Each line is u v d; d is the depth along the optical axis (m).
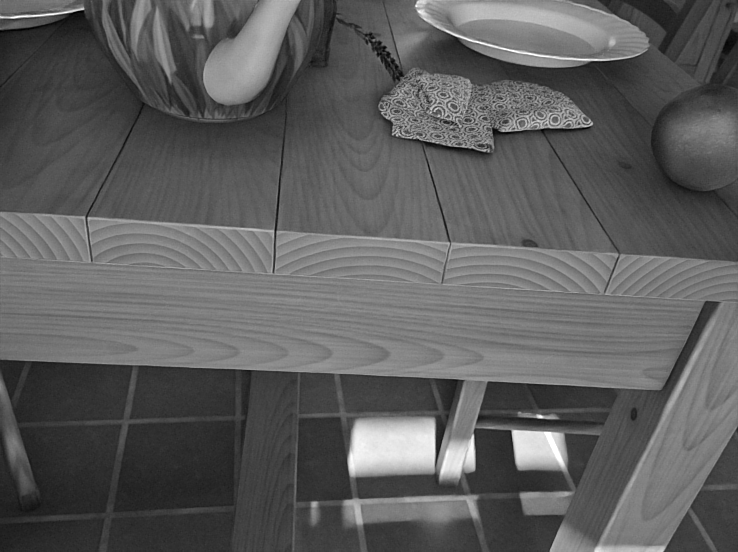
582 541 0.706
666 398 0.570
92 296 0.490
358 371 0.545
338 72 0.645
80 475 1.178
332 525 1.152
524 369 0.552
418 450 1.301
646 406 0.599
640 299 0.517
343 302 0.505
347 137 0.532
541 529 1.194
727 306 0.510
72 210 0.405
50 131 0.482
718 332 0.524
